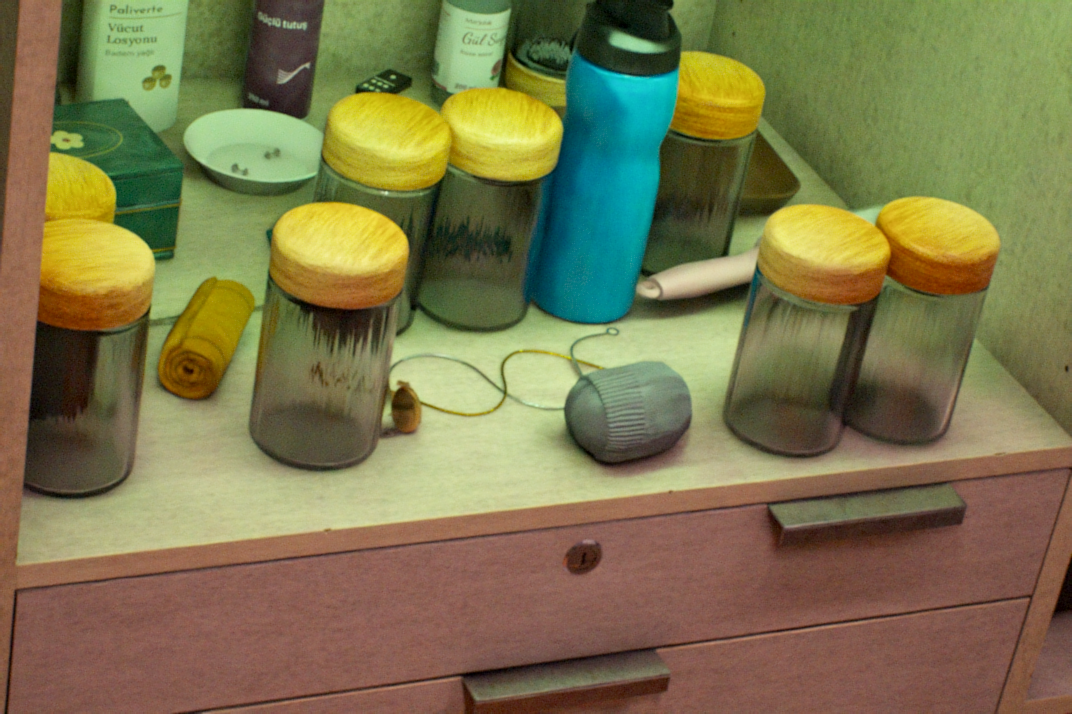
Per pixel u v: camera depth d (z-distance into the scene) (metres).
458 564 1.746
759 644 1.895
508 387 1.863
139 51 2.040
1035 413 1.945
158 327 1.856
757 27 2.277
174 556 1.655
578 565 1.786
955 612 1.958
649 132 1.875
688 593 1.841
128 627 1.667
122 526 1.660
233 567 1.677
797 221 1.799
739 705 1.920
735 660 1.894
